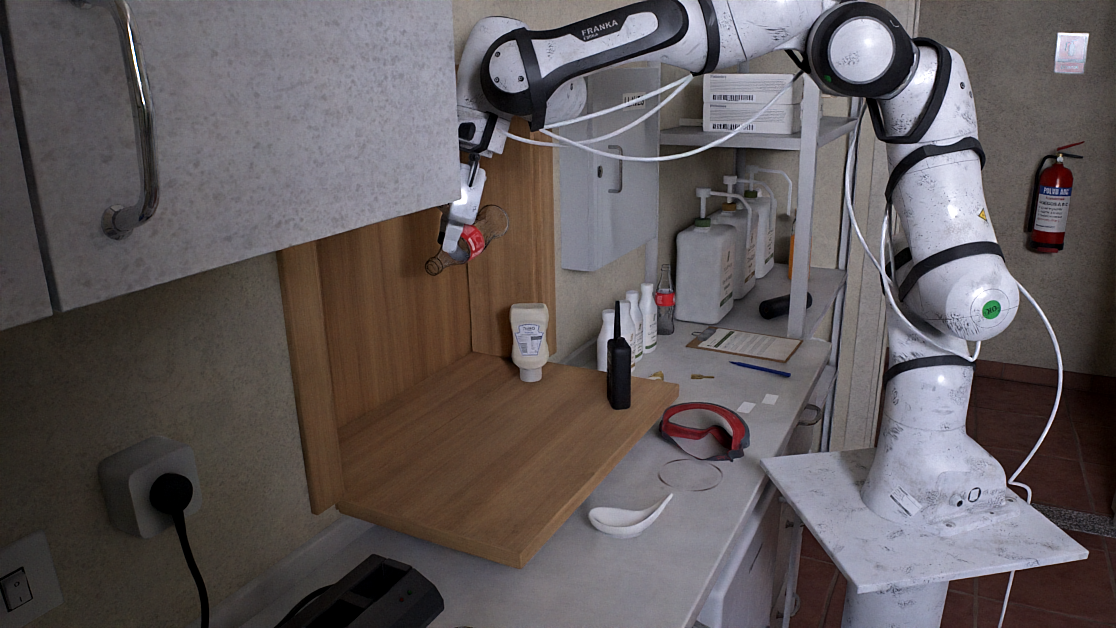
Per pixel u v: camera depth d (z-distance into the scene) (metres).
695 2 0.913
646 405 1.374
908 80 0.873
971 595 2.308
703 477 1.272
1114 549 2.482
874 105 0.976
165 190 0.464
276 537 0.992
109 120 0.425
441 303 1.534
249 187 0.521
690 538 1.107
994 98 3.589
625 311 1.664
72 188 0.411
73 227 0.415
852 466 1.215
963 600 2.284
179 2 0.454
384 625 0.878
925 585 1.072
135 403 0.788
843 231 2.656
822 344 1.863
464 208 1.001
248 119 0.513
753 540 1.271
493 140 1.053
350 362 1.316
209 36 0.476
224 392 0.892
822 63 0.867
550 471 1.155
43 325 0.691
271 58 0.523
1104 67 3.342
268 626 0.932
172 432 0.833
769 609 1.545
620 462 1.326
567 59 0.918
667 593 0.990
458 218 1.004
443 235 1.132
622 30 0.906
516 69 0.920
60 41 0.393
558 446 1.231
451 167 0.728
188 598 0.875
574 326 1.726
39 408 0.696
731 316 2.211
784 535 1.749
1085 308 3.652
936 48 0.898
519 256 1.528
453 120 0.721
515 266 1.538
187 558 0.792
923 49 0.902
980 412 3.547
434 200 0.711
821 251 2.750
